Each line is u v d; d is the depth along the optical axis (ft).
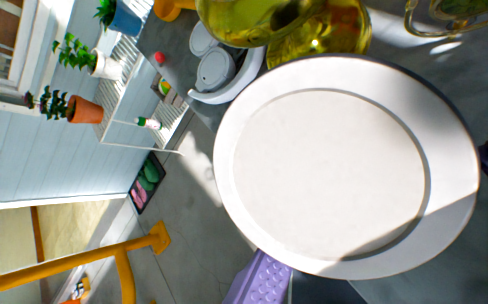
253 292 0.253
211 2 0.528
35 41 3.626
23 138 4.398
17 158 4.583
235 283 0.282
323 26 0.789
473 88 0.645
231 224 4.689
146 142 6.400
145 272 6.377
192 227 5.380
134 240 5.387
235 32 0.517
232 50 1.200
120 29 3.237
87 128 5.026
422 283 0.671
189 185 5.566
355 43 0.765
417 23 0.732
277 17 0.461
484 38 0.645
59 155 5.055
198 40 1.232
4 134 4.178
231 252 4.629
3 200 5.015
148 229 6.467
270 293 0.266
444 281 0.646
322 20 0.796
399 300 0.698
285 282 0.292
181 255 5.532
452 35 0.659
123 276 4.699
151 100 5.570
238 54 1.172
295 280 3.069
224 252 4.738
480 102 0.635
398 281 0.702
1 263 10.707
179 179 5.815
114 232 7.651
